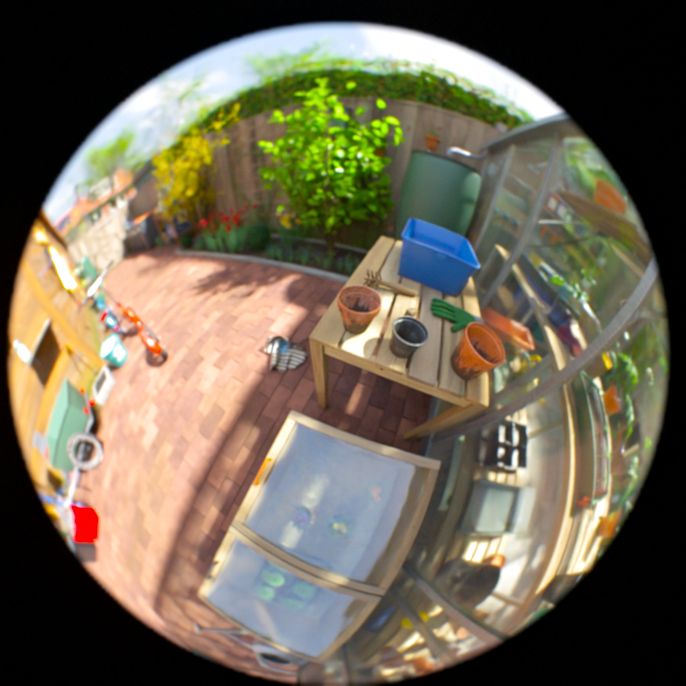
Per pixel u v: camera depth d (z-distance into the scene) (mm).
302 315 1388
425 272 616
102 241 1759
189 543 452
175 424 853
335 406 1020
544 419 927
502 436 647
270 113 764
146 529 382
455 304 621
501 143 313
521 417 697
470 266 500
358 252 1976
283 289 1561
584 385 177
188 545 441
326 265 1763
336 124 804
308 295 1522
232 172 1476
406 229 603
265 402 1006
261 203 1855
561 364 270
